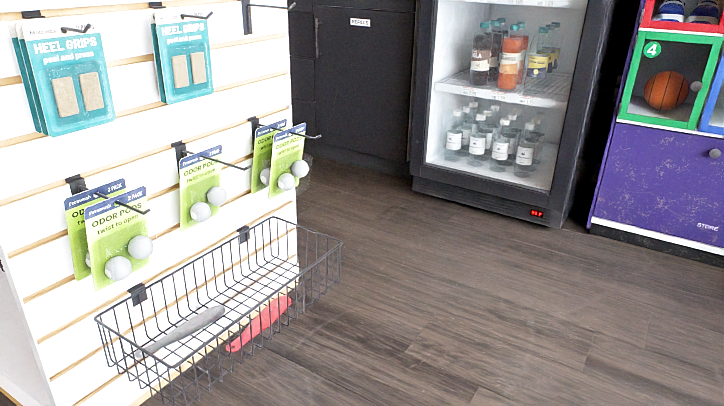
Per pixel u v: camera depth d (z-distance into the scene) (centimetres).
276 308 101.8
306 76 231.7
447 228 189.0
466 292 153.2
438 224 191.7
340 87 223.7
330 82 225.6
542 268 165.7
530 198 181.4
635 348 132.3
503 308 146.5
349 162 245.4
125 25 76.0
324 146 250.2
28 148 68.8
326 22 215.4
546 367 125.7
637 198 170.8
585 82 157.8
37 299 75.2
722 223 159.8
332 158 250.3
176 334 94.0
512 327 139.0
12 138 68.0
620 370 125.1
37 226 72.5
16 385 98.7
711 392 119.2
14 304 118.9
